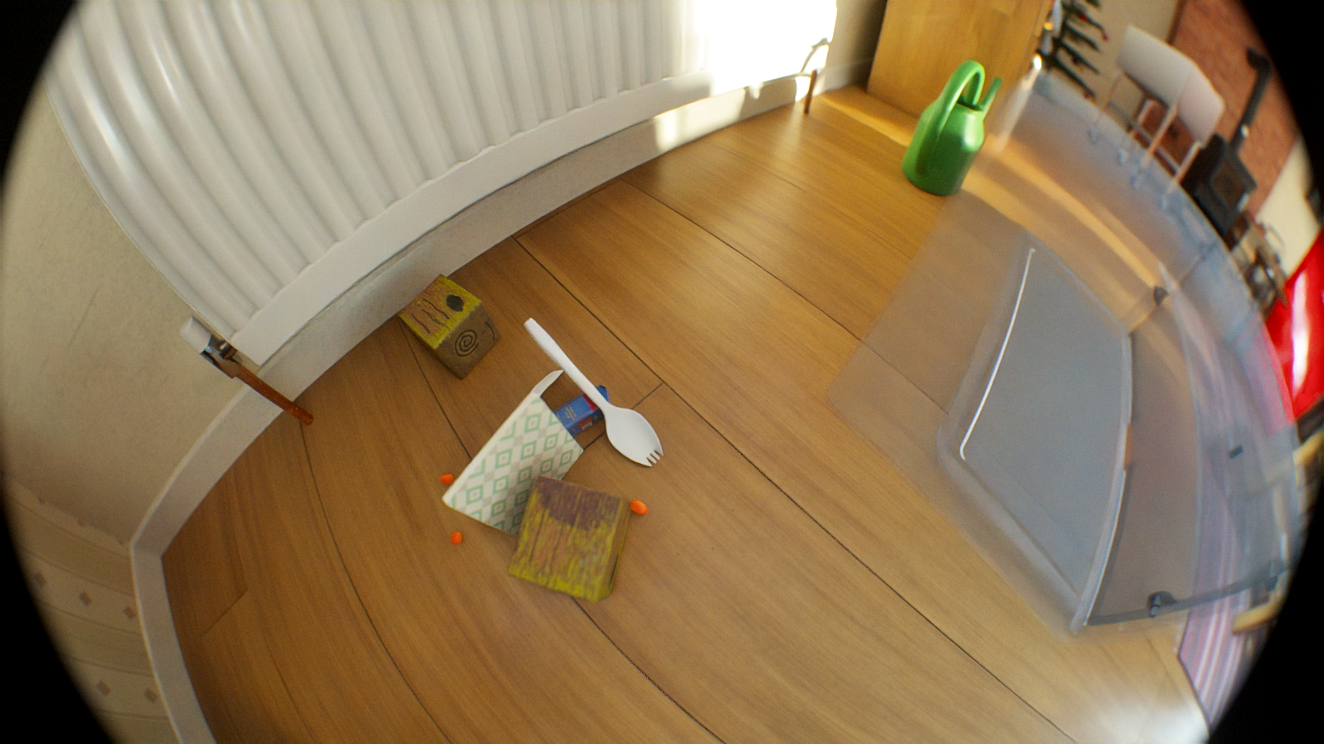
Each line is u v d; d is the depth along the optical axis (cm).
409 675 21.1
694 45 37.6
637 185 55.1
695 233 48.8
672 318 41.3
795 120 69.2
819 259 46.1
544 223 50.9
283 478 30.2
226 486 28.2
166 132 7.8
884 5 71.9
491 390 37.0
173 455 21.2
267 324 22.5
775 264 45.6
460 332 34.3
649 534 29.5
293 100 15.3
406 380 37.7
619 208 52.0
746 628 24.8
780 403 35.6
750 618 25.3
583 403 32.2
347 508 29.3
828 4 46.1
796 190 54.4
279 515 27.7
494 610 25.5
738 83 47.1
